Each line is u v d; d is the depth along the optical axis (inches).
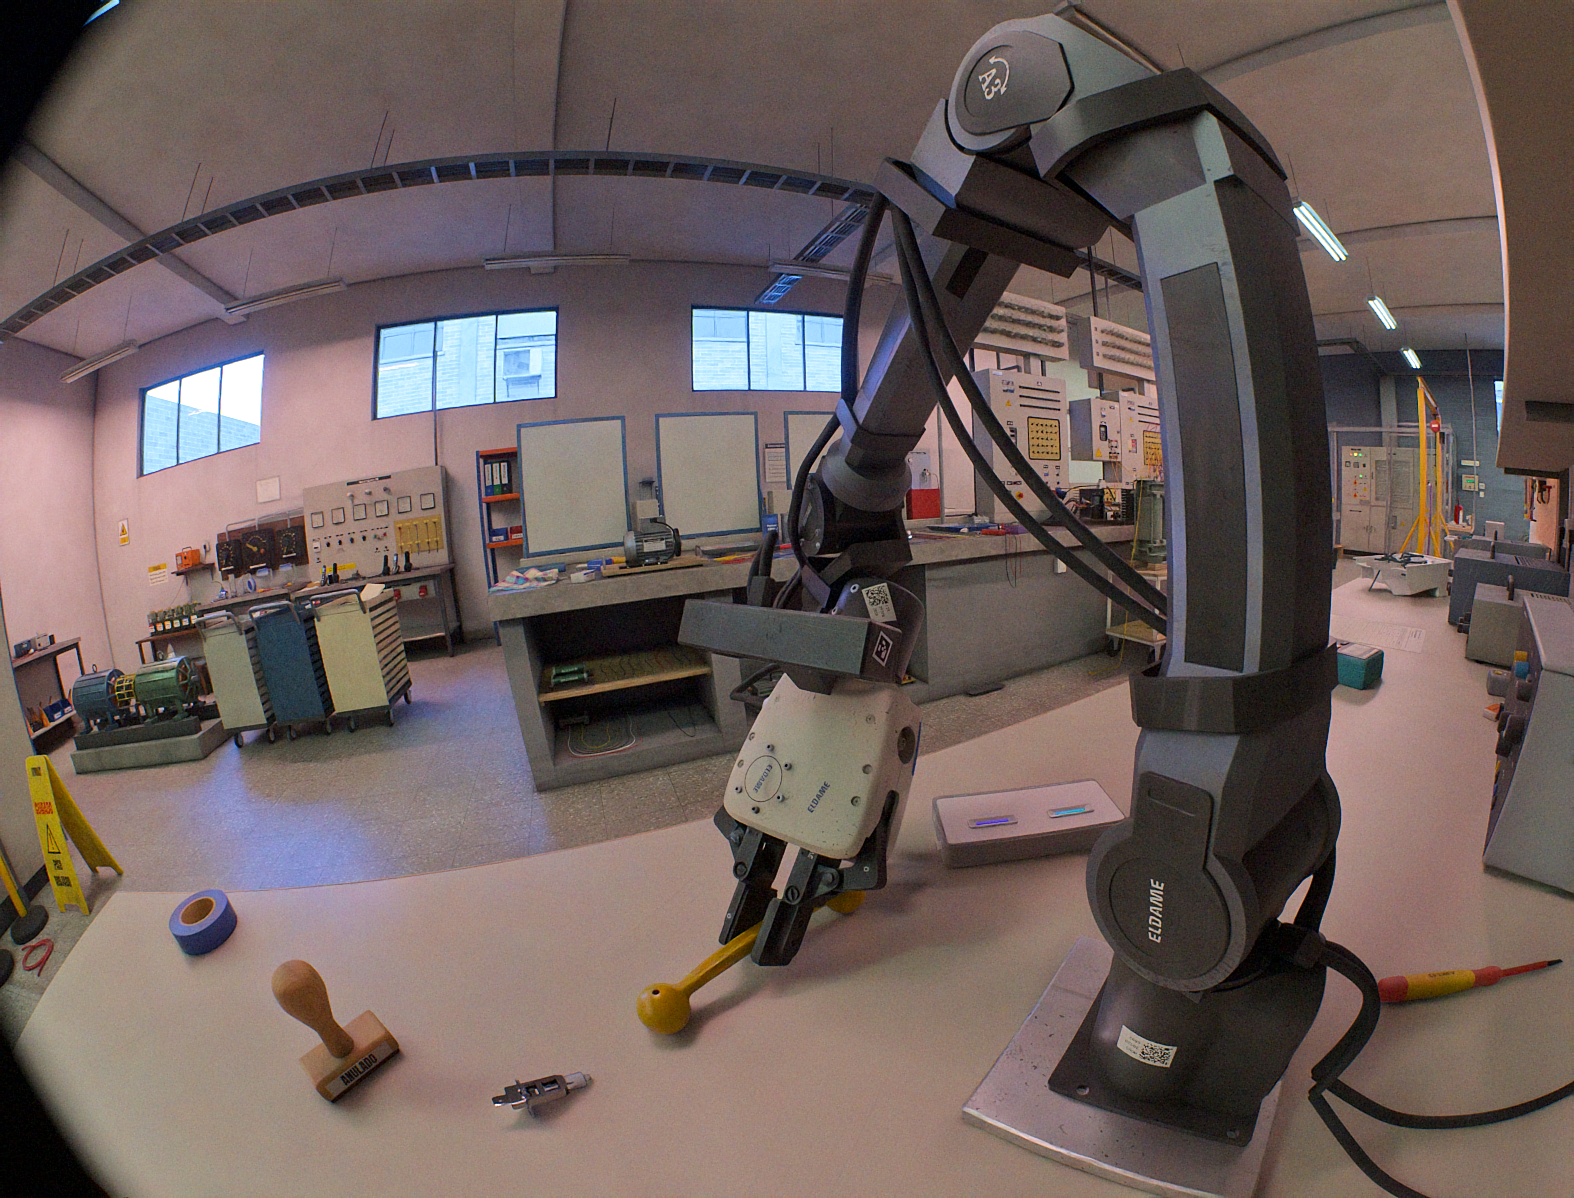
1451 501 230.23
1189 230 4.66
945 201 7.48
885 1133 6.67
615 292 186.99
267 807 54.61
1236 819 4.84
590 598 76.62
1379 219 122.40
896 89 102.24
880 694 12.07
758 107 105.10
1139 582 8.21
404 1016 7.02
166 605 94.32
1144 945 5.72
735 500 132.74
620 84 84.19
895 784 11.62
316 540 133.26
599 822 70.31
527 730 75.64
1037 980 10.14
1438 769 14.52
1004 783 18.99
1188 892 5.16
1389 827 12.42
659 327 199.44
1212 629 5.42
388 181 69.22
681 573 83.61
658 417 119.55
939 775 19.87
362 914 9.61
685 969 10.54
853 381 12.12
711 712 99.29
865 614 13.14
